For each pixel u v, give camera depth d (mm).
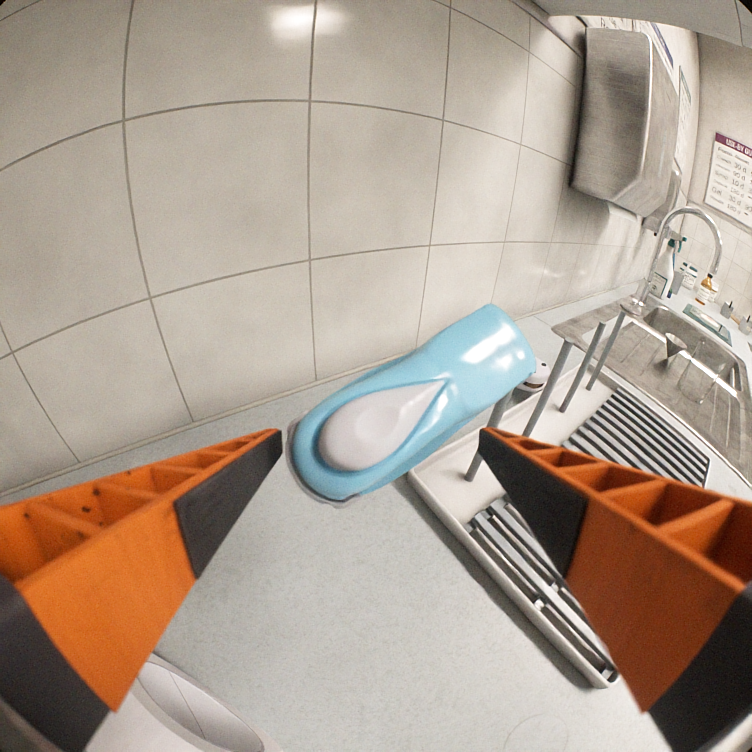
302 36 153
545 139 345
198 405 307
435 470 287
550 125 332
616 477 56
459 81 239
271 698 131
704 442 310
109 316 208
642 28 241
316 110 205
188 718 96
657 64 182
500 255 435
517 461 76
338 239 293
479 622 180
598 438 321
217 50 132
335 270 312
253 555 216
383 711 130
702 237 1108
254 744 86
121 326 219
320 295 319
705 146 806
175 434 303
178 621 161
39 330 169
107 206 162
